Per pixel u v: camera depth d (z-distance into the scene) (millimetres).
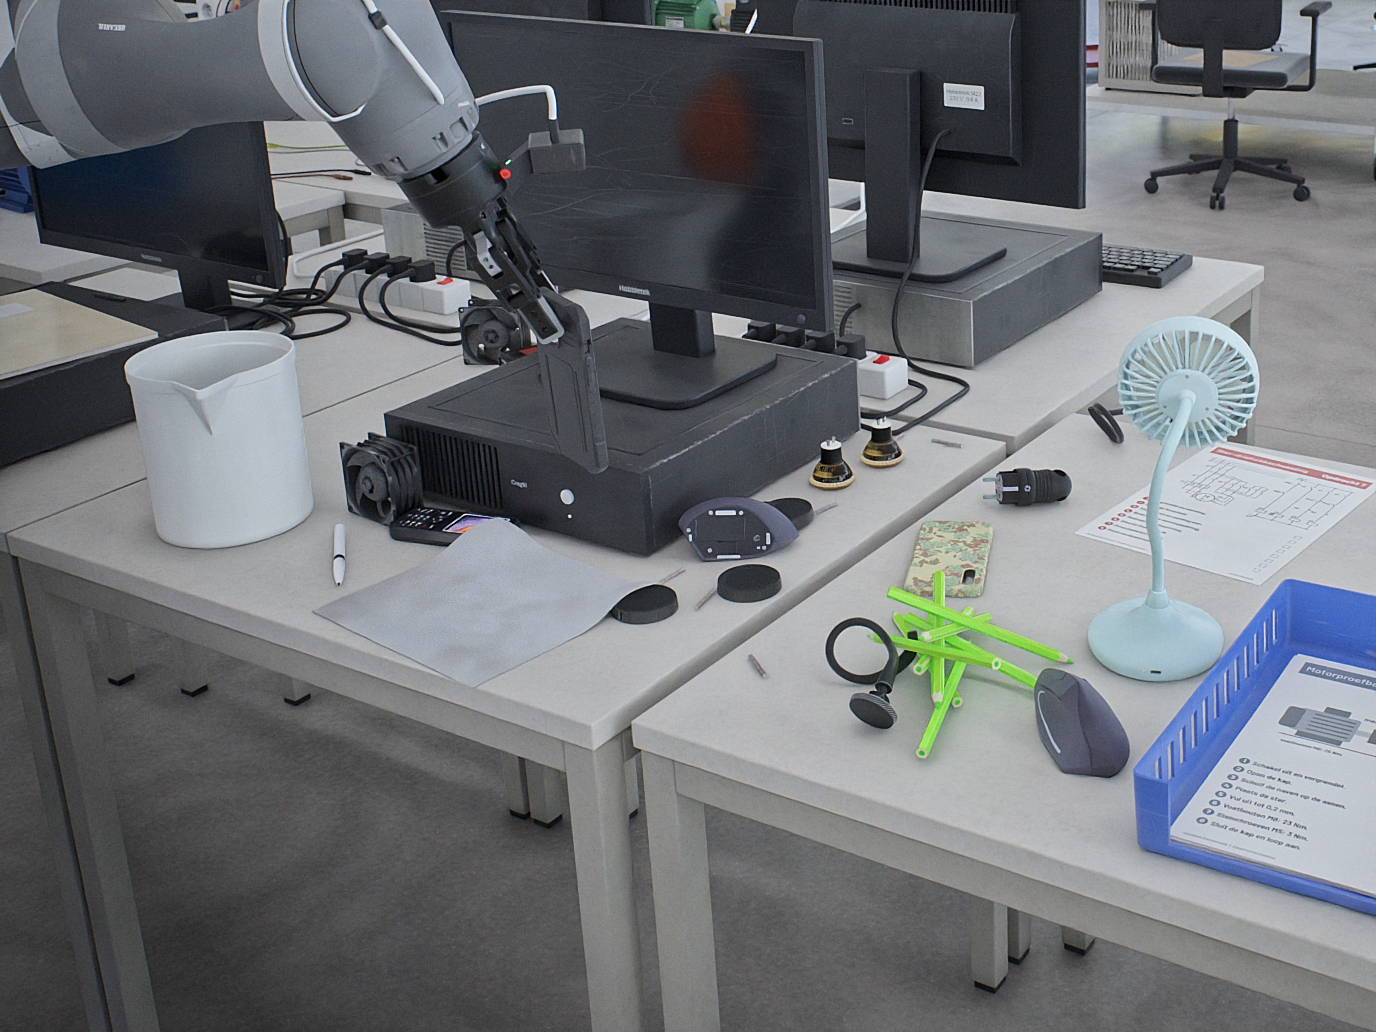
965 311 2221
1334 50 9212
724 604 1630
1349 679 1469
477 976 2252
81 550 1760
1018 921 2236
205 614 1662
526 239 1431
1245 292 2634
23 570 1813
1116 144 7042
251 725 2849
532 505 1781
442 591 1660
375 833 2557
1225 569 1686
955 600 1632
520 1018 2176
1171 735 1299
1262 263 5368
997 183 2325
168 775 2711
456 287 2505
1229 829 1266
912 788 1335
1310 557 1711
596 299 2563
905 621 1519
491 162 1368
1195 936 1210
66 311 2200
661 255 1888
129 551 1756
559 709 1453
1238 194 6216
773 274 1818
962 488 1932
